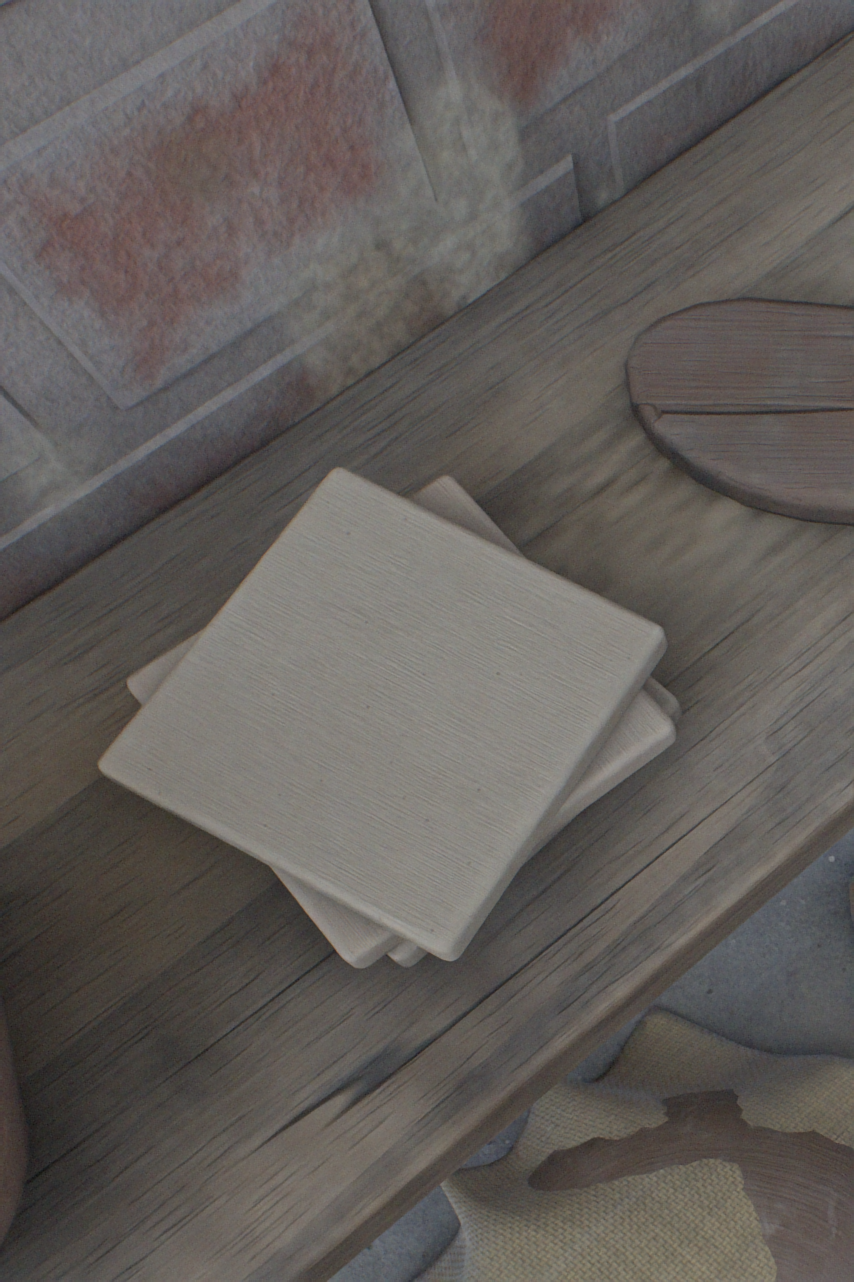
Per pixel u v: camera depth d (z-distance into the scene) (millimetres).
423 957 343
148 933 344
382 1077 334
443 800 321
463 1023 338
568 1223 714
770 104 428
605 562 378
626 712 340
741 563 379
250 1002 339
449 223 386
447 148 368
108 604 372
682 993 876
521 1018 339
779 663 369
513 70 363
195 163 320
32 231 306
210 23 303
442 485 360
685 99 414
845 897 897
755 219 415
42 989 340
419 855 316
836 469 372
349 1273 821
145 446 369
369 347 391
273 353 376
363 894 313
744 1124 751
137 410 360
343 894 314
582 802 338
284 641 333
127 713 363
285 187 340
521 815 320
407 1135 329
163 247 329
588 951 344
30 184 299
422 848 317
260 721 326
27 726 361
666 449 379
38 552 368
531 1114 800
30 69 286
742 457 373
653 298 406
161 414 365
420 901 313
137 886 348
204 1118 330
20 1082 333
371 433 390
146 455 369
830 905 895
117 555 377
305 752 324
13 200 299
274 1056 335
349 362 390
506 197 387
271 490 384
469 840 318
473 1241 730
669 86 406
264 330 369
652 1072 834
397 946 332
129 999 339
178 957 342
